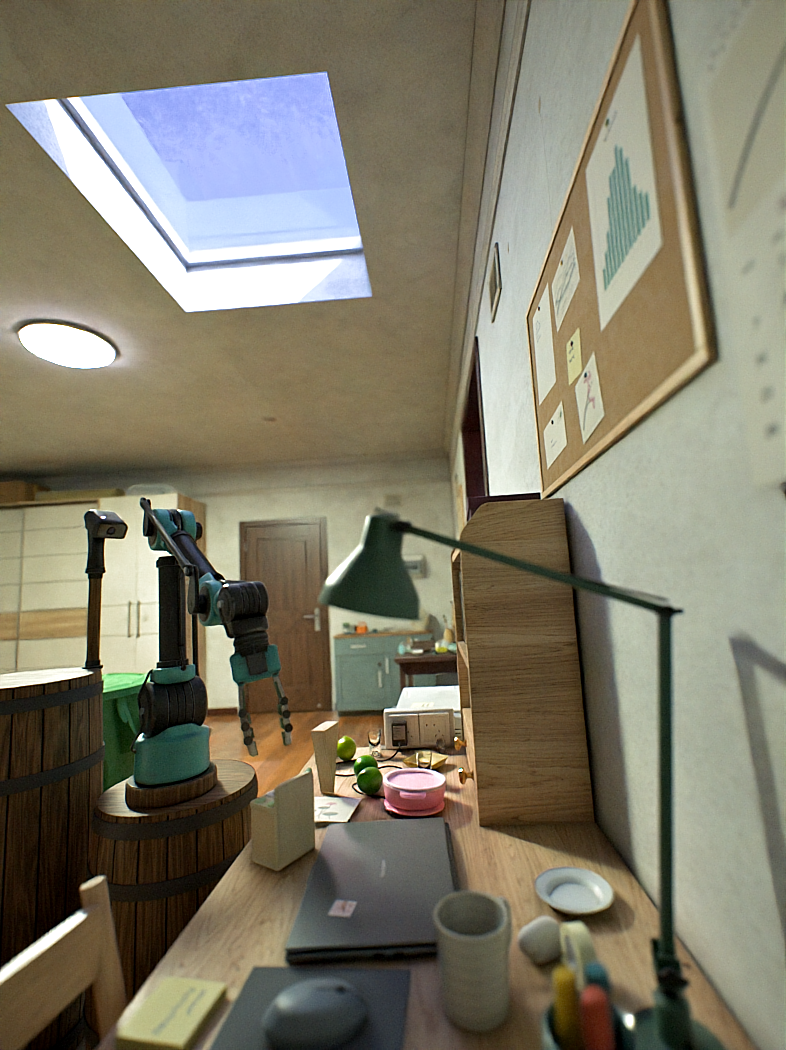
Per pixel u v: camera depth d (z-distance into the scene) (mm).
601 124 671
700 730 519
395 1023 488
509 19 1207
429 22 1325
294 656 5181
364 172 1783
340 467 5416
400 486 5353
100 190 1913
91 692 1242
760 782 425
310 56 1392
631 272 604
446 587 5187
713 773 499
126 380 3307
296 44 1360
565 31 807
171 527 1201
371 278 2381
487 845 823
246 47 1361
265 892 724
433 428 4611
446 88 1501
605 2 646
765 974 435
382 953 576
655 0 504
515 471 1491
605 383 713
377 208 1952
